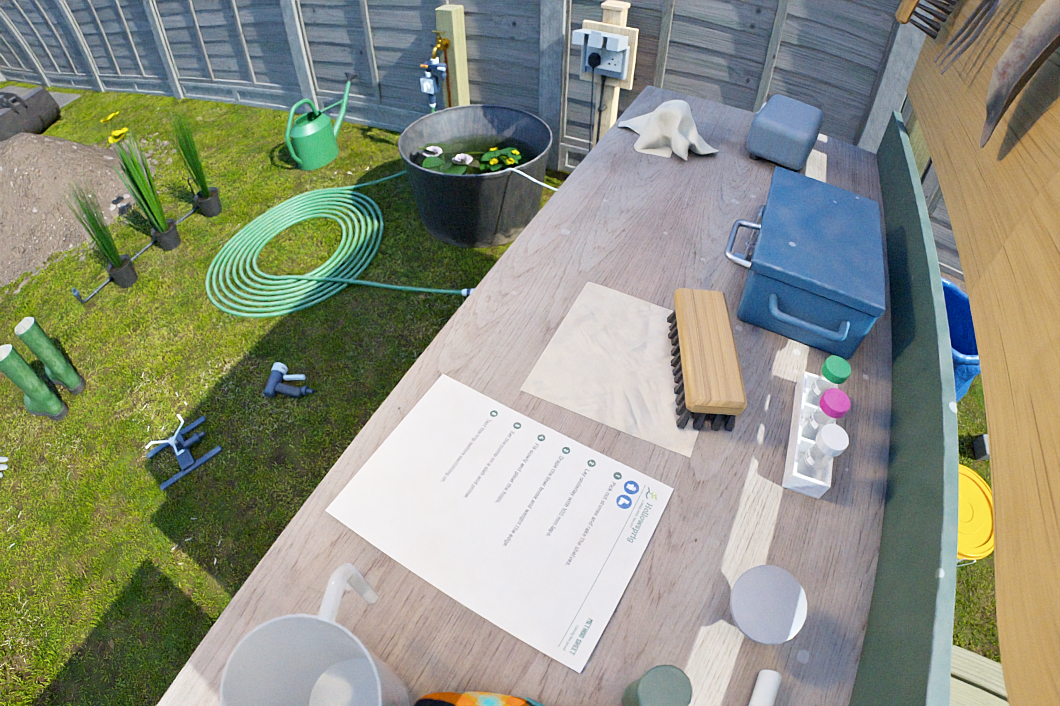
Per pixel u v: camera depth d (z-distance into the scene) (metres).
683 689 0.316
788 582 0.405
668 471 0.545
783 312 0.640
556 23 1.988
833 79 1.650
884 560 0.447
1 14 3.909
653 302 0.709
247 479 1.478
